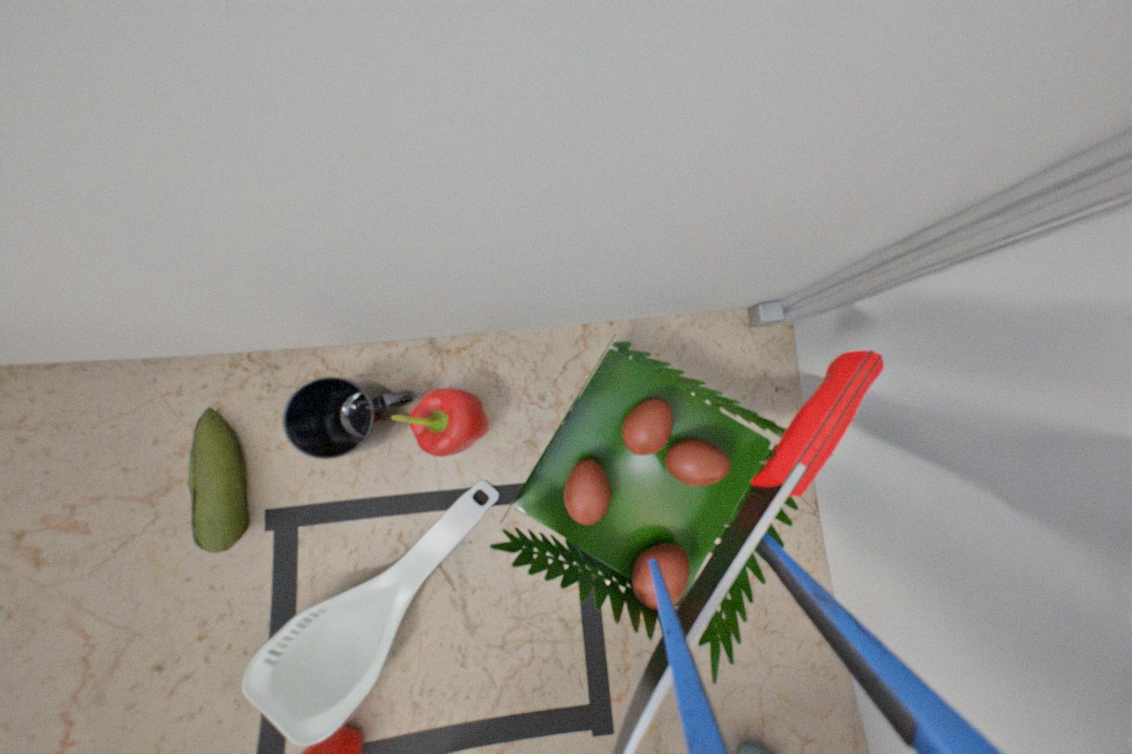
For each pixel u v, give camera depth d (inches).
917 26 3.63
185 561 14.50
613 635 14.46
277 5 2.93
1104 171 6.39
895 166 5.77
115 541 14.53
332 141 4.10
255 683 12.18
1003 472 8.45
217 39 3.17
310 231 5.90
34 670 14.35
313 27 3.05
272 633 14.38
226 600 14.44
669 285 10.62
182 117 3.87
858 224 7.74
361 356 14.89
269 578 14.48
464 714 14.30
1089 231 7.06
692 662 4.58
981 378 8.58
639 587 12.72
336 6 2.92
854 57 3.78
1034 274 7.67
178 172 4.60
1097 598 7.61
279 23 3.04
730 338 15.04
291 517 14.57
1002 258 8.09
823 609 4.83
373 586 13.71
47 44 3.35
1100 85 5.00
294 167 4.48
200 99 3.67
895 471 10.95
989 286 8.31
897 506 11.06
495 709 14.31
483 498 14.65
